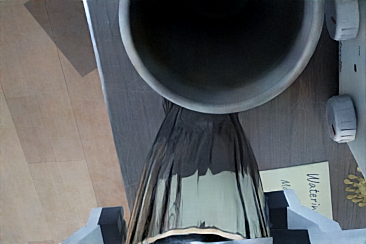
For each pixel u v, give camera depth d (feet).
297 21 0.889
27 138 4.649
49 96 4.395
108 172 4.813
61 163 4.784
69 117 4.501
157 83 0.893
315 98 1.253
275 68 0.925
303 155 1.347
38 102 4.434
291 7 0.903
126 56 1.218
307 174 1.376
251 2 1.096
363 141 0.988
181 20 1.078
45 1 3.935
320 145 1.327
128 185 1.433
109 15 1.165
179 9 1.087
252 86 0.937
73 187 4.936
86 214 5.118
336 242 0.534
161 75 0.919
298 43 0.879
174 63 0.965
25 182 4.933
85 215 5.126
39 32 4.078
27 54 4.189
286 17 0.925
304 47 0.848
